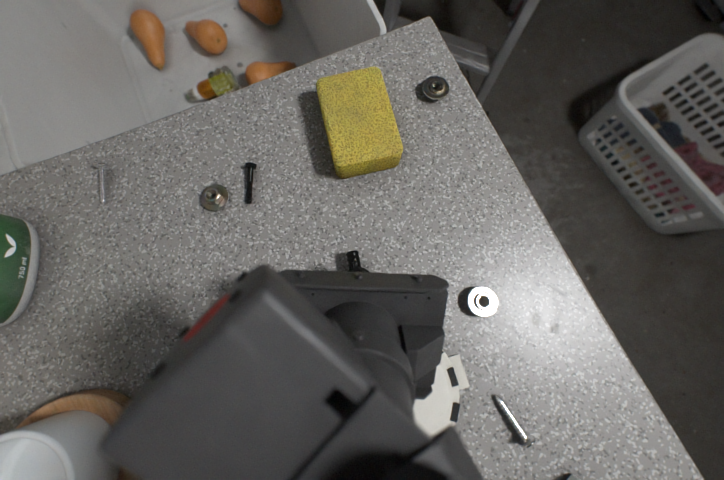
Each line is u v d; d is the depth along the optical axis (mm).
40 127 436
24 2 520
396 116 342
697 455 1072
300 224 320
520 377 288
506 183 325
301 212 323
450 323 298
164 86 756
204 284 310
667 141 1193
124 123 640
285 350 92
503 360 291
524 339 294
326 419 97
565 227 1229
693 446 1077
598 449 276
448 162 330
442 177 327
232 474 91
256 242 317
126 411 91
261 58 767
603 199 1249
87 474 236
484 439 278
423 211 320
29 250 306
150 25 725
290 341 92
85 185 333
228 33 782
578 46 1386
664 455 274
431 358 200
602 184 1261
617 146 1158
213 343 87
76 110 520
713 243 1207
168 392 85
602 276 1190
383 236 316
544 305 300
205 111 348
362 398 100
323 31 660
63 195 331
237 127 343
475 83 1361
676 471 272
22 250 300
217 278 311
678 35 1384
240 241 318
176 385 85
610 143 1250
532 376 288
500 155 331
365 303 203
